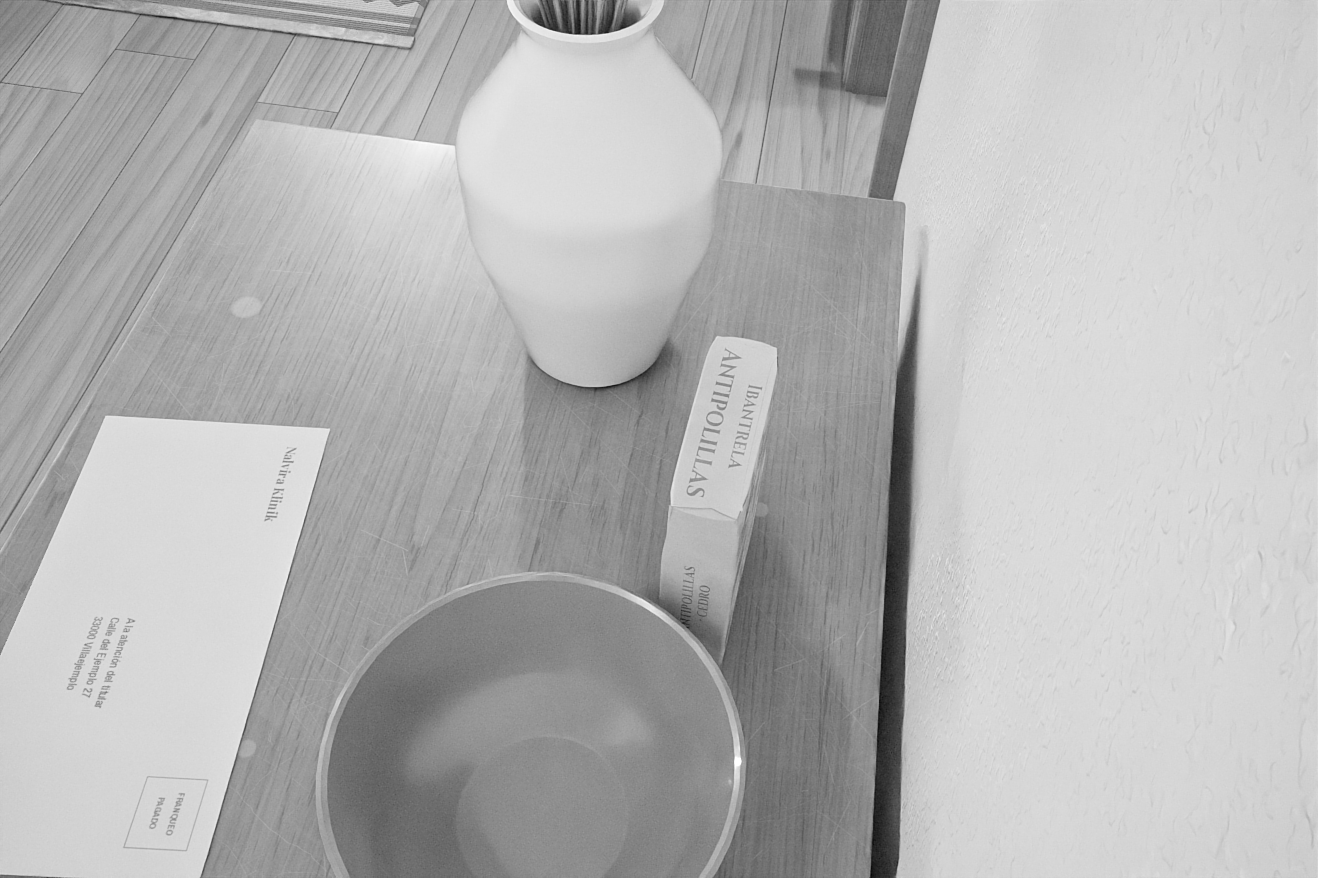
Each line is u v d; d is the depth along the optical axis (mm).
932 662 482
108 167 1967
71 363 1714
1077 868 265
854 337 643
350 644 525
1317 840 166
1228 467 213
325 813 411
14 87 2084
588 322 549
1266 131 219
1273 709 183
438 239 681
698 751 456
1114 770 250
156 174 1960
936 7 834
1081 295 331
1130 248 292
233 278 658
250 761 492
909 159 882
